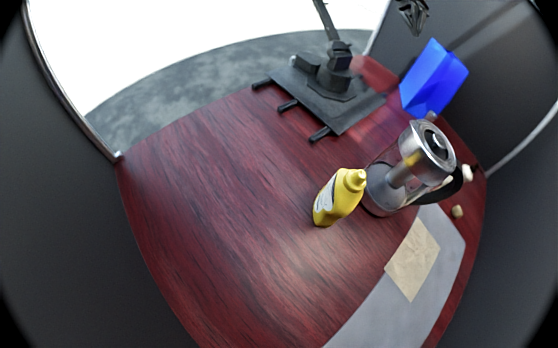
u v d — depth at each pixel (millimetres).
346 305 331
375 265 381
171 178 432
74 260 121
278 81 629
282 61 2167
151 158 451
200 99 1661
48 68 117
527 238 162
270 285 344
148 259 328
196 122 529
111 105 1541
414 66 683
